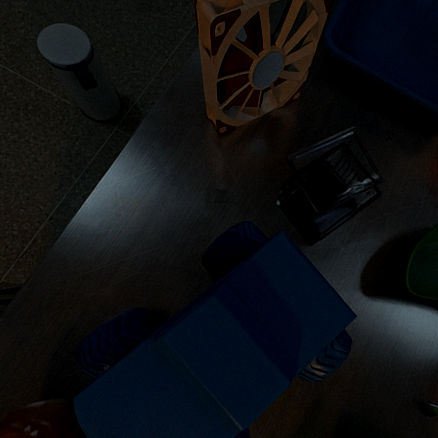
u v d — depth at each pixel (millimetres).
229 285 174
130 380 157
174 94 294
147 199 272
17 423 183
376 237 310
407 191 326
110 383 155
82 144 1130
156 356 161
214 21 180
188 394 160
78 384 238
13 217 1045
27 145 1093
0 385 229
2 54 1129
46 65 1153
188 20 1301
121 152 275
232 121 286
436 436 287
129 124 1177
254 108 305
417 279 308
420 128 344
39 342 238
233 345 149
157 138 283
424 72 354
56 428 185
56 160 1103
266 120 308
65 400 209
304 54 258
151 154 280
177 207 276
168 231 271
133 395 156
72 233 256
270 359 152
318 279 185
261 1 187
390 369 289
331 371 215
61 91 1148
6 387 229
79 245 255
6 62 1127
